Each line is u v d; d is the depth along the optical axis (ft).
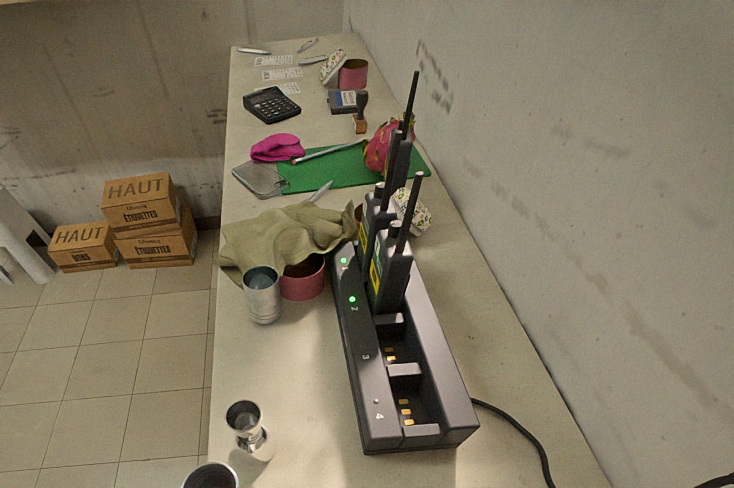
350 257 1.558
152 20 4.299
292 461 1.251
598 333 1.172
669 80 0.898
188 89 4.917
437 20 2.052
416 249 1.802
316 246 1.706
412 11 2.378
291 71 3.187
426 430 1.104
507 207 1.578
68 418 4.785
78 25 4.294
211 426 1.346
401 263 1.167
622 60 1.011
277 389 1.414
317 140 2.481
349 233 1.729
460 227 1.870
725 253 0.816
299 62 3.240
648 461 1.042
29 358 5.403
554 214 1.312
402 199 1.670
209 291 5.917
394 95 2.861
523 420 1.273
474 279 1.662
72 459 4.460
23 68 4.607
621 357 1.098
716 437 0.867
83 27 4.312
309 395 1.389
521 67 1.413
